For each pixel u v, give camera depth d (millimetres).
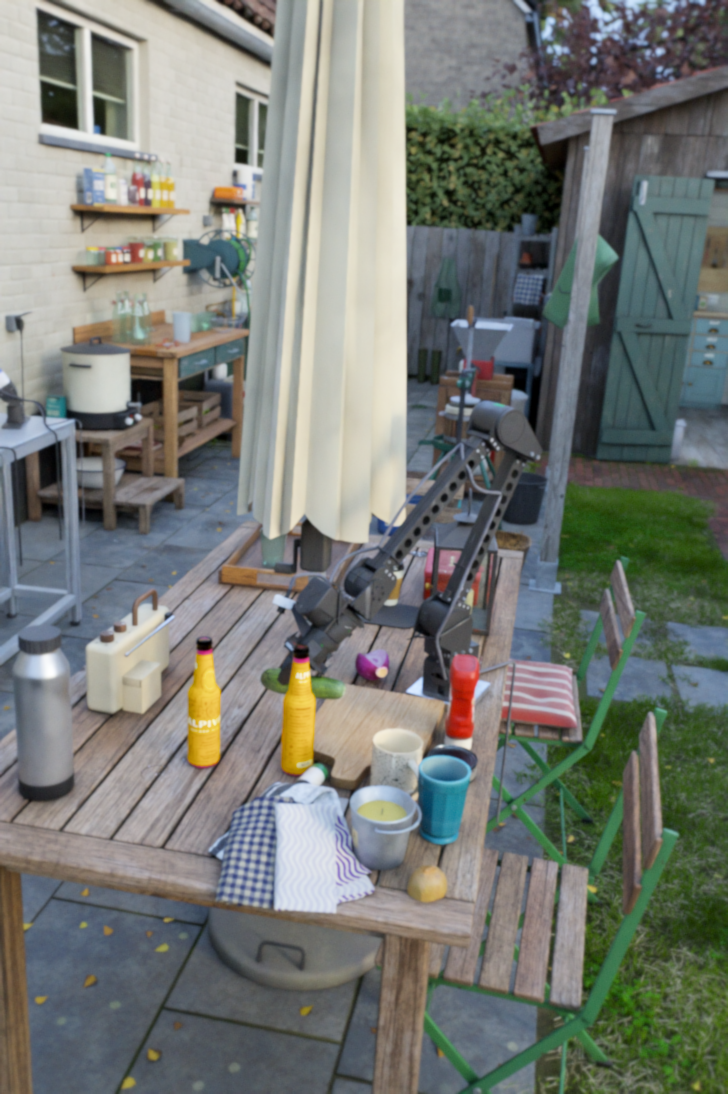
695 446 8258
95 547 4991
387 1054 1491
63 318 5489
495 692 2023
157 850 1465
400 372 1995
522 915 2021
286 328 1849
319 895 1375
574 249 4677
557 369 7538
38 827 1506
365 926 1356
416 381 10781
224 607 2374
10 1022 1629
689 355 9939
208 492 6058
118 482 5487
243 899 1367
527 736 2447
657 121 6912
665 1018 2198
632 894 1489
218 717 1674
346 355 1873
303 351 1863
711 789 3125
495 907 1814
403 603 2465
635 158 7007
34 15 4874
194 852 1466
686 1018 2201
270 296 1926
